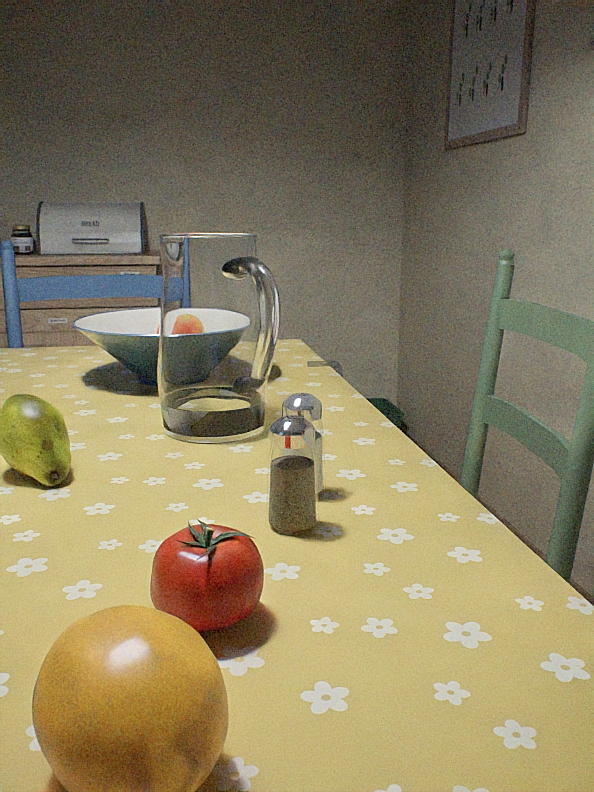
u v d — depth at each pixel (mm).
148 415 841
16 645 395
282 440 511
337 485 626
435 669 374
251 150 2770
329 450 718
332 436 763
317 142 2808
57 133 2628
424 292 2745
